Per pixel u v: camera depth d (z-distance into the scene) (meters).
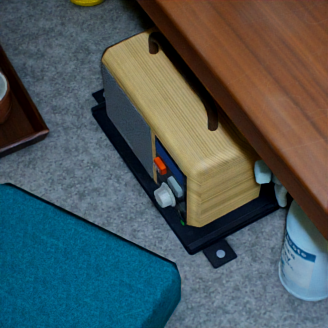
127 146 1.152
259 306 1.044
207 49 0.618
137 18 1.274
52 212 1.025
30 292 0.973
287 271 1.020
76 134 1.172
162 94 1.030
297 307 1.043
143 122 1.032
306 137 0.579
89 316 0.958
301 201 0.576
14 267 0.989
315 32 0.624
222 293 1.053
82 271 0.986
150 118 1.023
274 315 1.038
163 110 1.019
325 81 0.602
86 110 1.192
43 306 0.965
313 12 0.634
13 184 1.059
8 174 1.142
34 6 1.288
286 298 1.049
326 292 1.031
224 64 0.611
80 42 1.253
